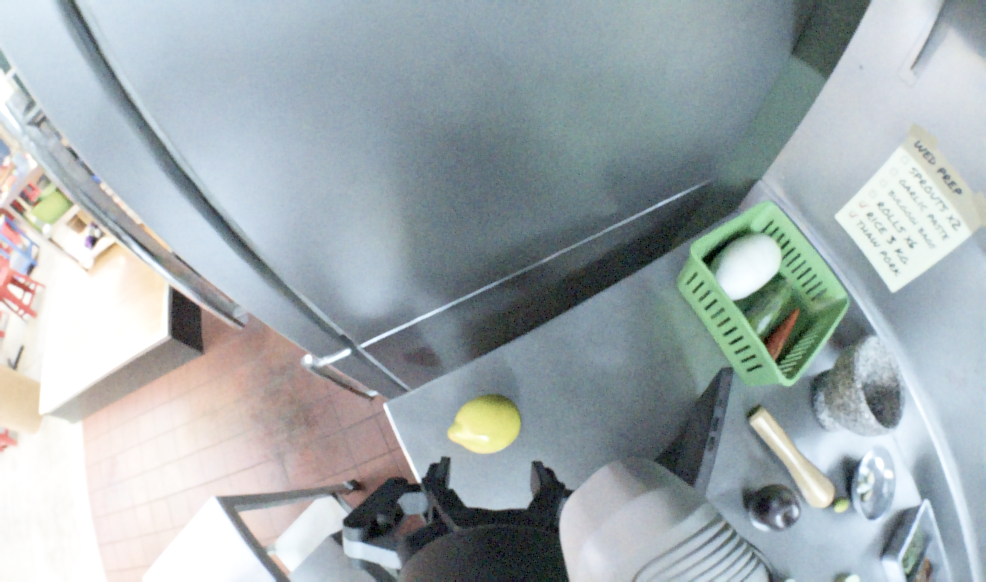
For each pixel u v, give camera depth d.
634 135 0.315
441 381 0.384
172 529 0.769
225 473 0.958
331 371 0.495
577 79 0.221
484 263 0.373
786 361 0.357
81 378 0.815
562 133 0.263
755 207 0.432
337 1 0.111
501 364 0.396
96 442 0.867
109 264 1.158
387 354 0.438
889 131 0.237
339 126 0.165
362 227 0.237
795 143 0.388
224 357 1.218
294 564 0.674
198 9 0.078
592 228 0.446
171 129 0.107
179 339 1.068
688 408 0.364
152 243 0.175
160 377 1.125
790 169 0.416
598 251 0.530
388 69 0.153
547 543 0.083
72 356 0.858
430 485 0.159
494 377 0.388
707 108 0.339
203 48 0.092
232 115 0.124
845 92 0.275
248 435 1.056
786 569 0.232
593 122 0.270
